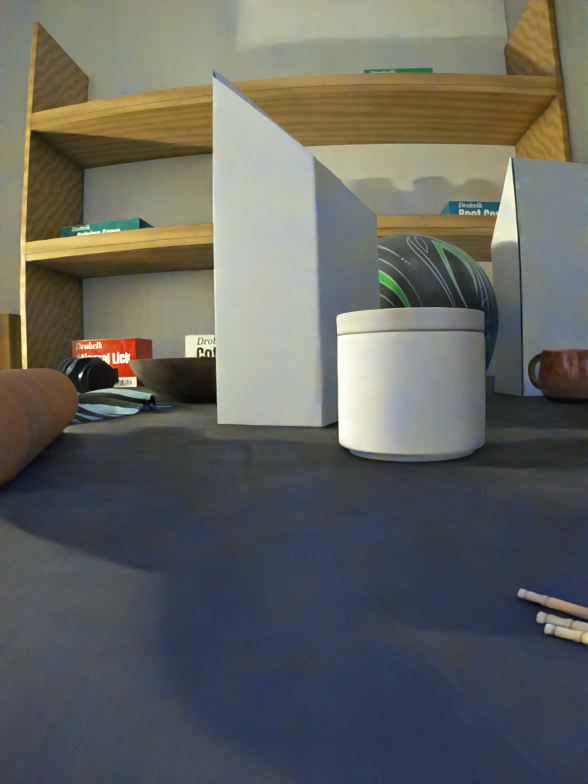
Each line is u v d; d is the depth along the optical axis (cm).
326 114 138.3
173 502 23.3
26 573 14.7
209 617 12.3
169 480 27.8
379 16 156.3
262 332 50.5
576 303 76.3
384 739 7.6
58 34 168.3
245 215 50.5
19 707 8.3
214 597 13.5
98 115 131.7
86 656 10.3
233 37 162.0
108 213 170.9
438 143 157.2
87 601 13.0
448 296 69.5
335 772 6.9
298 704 8.8
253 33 161.2
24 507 22.1
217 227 51.9
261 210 49.7
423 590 13.4
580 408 57.0
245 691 9.2
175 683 9.4
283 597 13.5
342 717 8.3
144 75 166.2
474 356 30.7
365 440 31.7
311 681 9.5
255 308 50.7
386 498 23.1
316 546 17.3
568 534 16.7
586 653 9.4
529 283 76.3
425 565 15.2
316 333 48.2
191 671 9.9
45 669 9.6
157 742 7.6
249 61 162.2
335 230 52.2
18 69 170.8
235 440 41.8
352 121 142.9
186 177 167.3
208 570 15.4
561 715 7.6
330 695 9.0
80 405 64.0
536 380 70.4
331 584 14.2
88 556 16.4
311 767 7.1
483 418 32.1
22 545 17.2
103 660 10.2
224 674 9.8
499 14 151.8
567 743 7.0
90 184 170.9
